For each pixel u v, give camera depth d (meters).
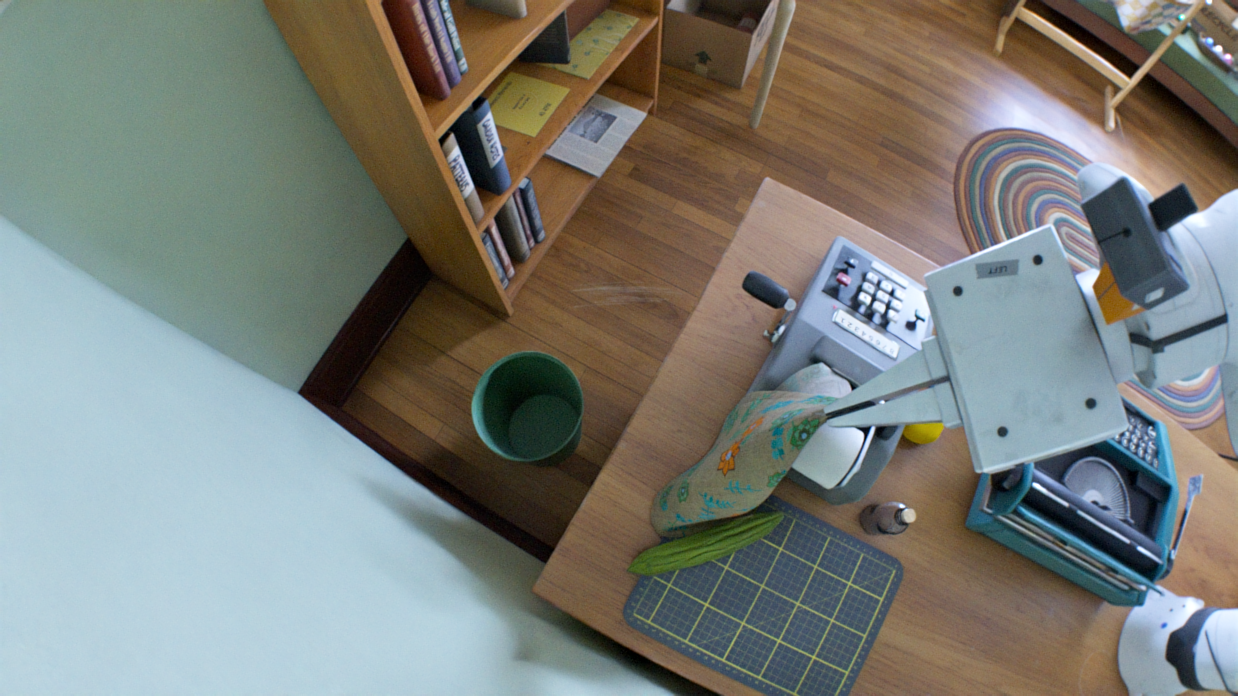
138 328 0.596
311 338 1.240
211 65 0.664
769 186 0.795
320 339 1.275
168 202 0.714
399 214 1.256
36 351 0.268
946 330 0.286
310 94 0.887
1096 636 0.557
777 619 0.589
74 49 0.441
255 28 0.700
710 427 0.672
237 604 0.220
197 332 0.892
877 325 0.614
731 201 1.682
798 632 0.583
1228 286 0.172
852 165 1.741
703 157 1.742
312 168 0.991
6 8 0.317
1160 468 0.571
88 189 0.563
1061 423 0.233
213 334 0.935
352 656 0.253
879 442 0.542
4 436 0.164
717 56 1.756
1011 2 2.021
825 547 0.617
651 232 1.641
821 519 0.632
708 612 0.594
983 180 1.731
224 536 0.279
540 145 1.230
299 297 1.136
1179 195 0.136
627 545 0.624
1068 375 0.235
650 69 1.608
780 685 0.562
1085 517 0.484
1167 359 0.200
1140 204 0.141
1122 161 1.821
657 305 1.559
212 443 0.427
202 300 0.874
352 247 1.232
